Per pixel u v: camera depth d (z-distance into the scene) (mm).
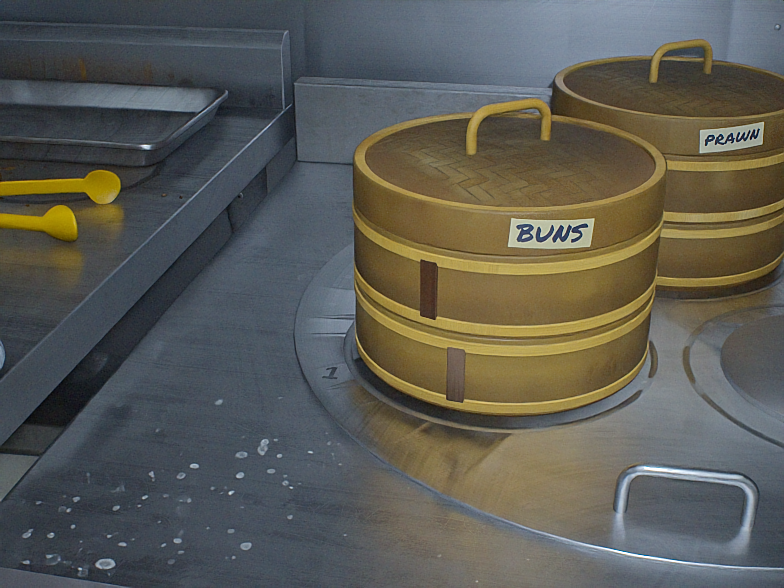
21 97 1121
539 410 651
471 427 652
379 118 1094
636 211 621
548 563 543
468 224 601
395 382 679
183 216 855
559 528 562
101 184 854
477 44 1134
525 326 624
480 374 643
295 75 1192
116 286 742
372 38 1155
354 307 805
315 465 623
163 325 788
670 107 784
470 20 1124
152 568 540
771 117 767
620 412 667
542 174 636
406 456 625
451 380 649
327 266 875
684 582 528
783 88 839
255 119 1078
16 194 853
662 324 777
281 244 928
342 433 654
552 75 1132
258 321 793
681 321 781
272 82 1100
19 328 658
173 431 657
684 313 793
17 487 604
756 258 823
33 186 851
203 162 953
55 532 567
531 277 610
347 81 1098
